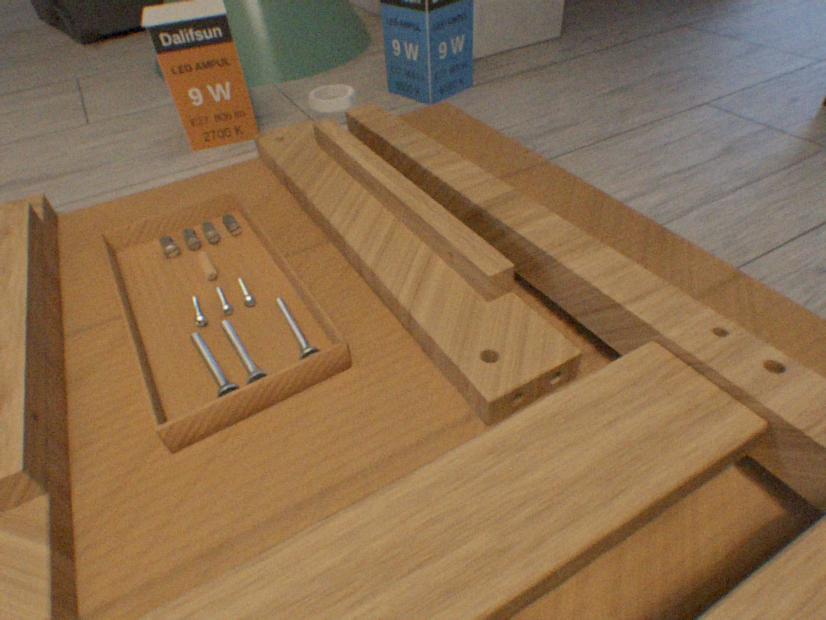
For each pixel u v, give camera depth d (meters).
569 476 0.202
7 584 0.208
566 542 0.184
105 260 0.406
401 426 0.275
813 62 0.610
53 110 0.664
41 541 0.220
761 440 0.221
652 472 0.201
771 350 0.233
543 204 0.422
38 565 0.212
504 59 0.688
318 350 0.303
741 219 0.396
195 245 0.399
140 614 0.217
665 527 0.228
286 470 0.261
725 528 0.226
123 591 0.224
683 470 0.200
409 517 0.196
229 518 0.245
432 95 0.587
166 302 0.359
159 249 0.406
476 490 0.201
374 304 0.346
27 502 0.233
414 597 0.174
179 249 0.404
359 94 0.633
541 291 0.325
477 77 0.648
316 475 0.258
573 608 0.208
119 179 0.514
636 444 0.210
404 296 0.317
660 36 0.713
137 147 0.565
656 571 0.215
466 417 0.277
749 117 0.519
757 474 0.242
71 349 0.335
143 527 0.244
